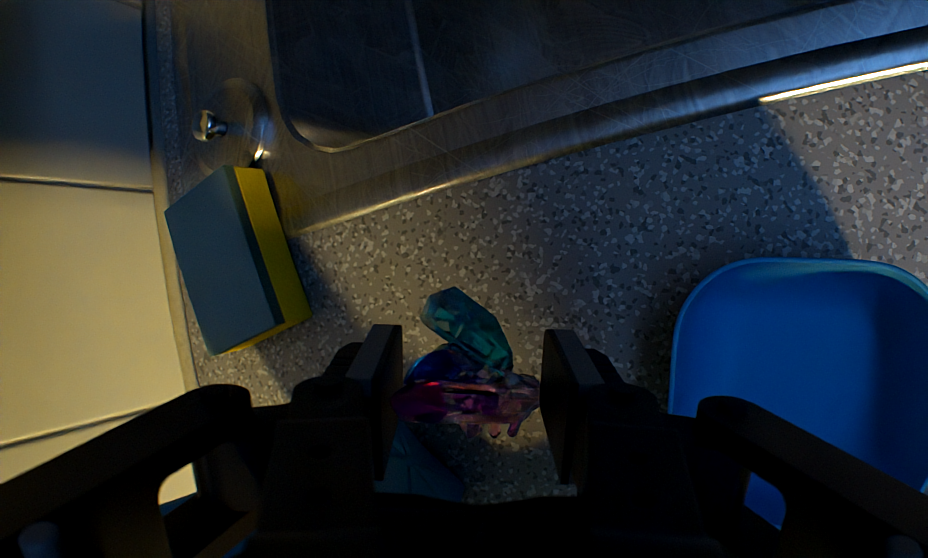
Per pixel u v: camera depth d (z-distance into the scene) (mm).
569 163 250
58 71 300
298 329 319
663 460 64
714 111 220
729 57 216
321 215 302
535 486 267
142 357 336
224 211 290
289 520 50
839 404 205
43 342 274
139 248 347
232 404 84
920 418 171
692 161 228
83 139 315
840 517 63
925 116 187
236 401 85
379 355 112
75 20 313
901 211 195
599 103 240
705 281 187
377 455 104
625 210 241
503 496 274
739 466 85
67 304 292
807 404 210
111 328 318
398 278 289
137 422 75
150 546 67
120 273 330
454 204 274
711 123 223
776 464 73
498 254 266
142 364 335
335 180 299
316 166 304
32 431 258
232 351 344
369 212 293
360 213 295
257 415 92
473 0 442
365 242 296
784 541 72
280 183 315
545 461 264
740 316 219
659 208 235
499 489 274
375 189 287
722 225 225
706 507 88
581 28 408
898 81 190
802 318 209
